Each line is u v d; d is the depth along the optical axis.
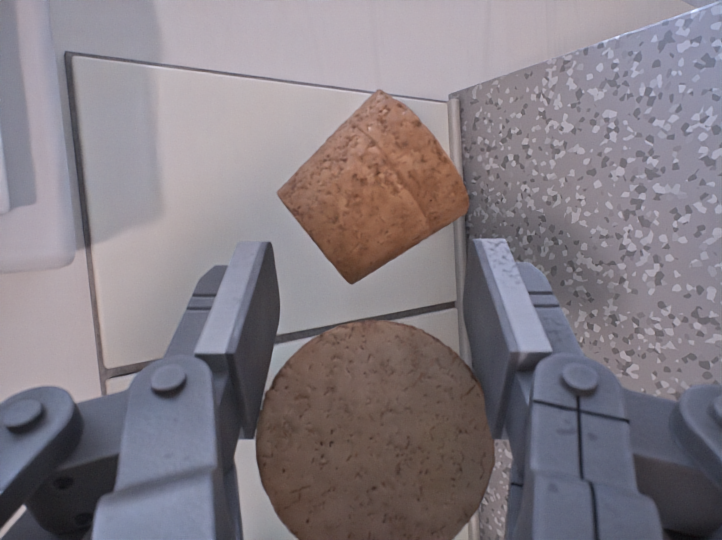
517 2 0.262
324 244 0.105
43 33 0.107
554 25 0.282
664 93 0.159
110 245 0.147
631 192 0.171
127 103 0.149
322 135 0.188
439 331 0.227
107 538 0.051
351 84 0.203
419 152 0.102
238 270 0.100
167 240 0.157
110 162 0.147
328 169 0.107
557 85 0.188
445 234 0.227
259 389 0.099
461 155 0.227
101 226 0.146
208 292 0.101
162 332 0.157
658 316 0.168
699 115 0.152
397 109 0.104
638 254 0.171
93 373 0.152
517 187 0.207
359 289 0.200
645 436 0.071
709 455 0.065
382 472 0.096
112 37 0.152
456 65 0.238
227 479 0.083
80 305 0.149
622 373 0.179
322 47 0.195
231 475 0.084
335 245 0.106
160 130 0.154
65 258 0.111
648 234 0.168
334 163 0.106
